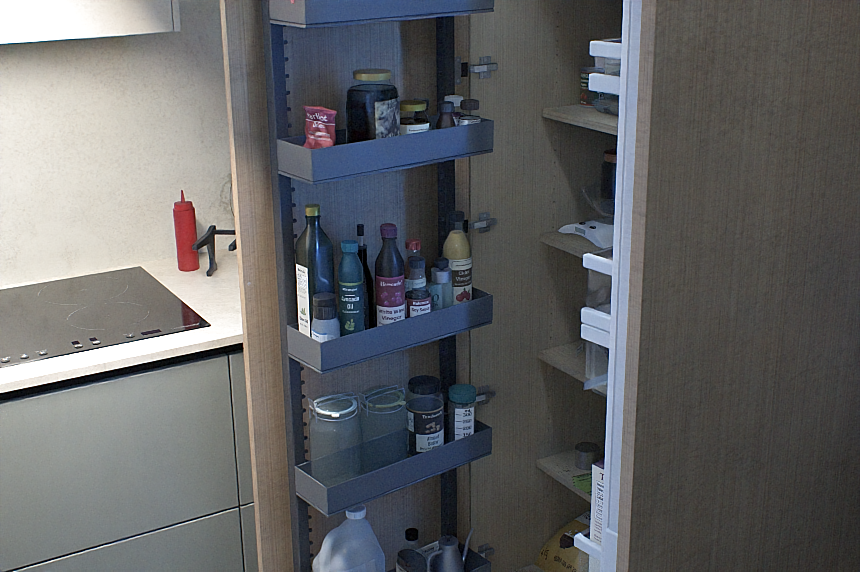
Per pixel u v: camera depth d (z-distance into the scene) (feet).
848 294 4.898
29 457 7.725
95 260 9.714
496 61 8.482
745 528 4.832
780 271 4.527
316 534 8.535
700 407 4.407
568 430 9.872
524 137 8.799
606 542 4.520
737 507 4.751
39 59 9.045
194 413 8.274
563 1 8.645
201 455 8.395
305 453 8.068
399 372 8.658
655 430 4.259
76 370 7.689
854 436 5.238
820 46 4.328
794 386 4.803
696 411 4.396
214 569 8.717
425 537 9.268
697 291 4.214
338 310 8.153
